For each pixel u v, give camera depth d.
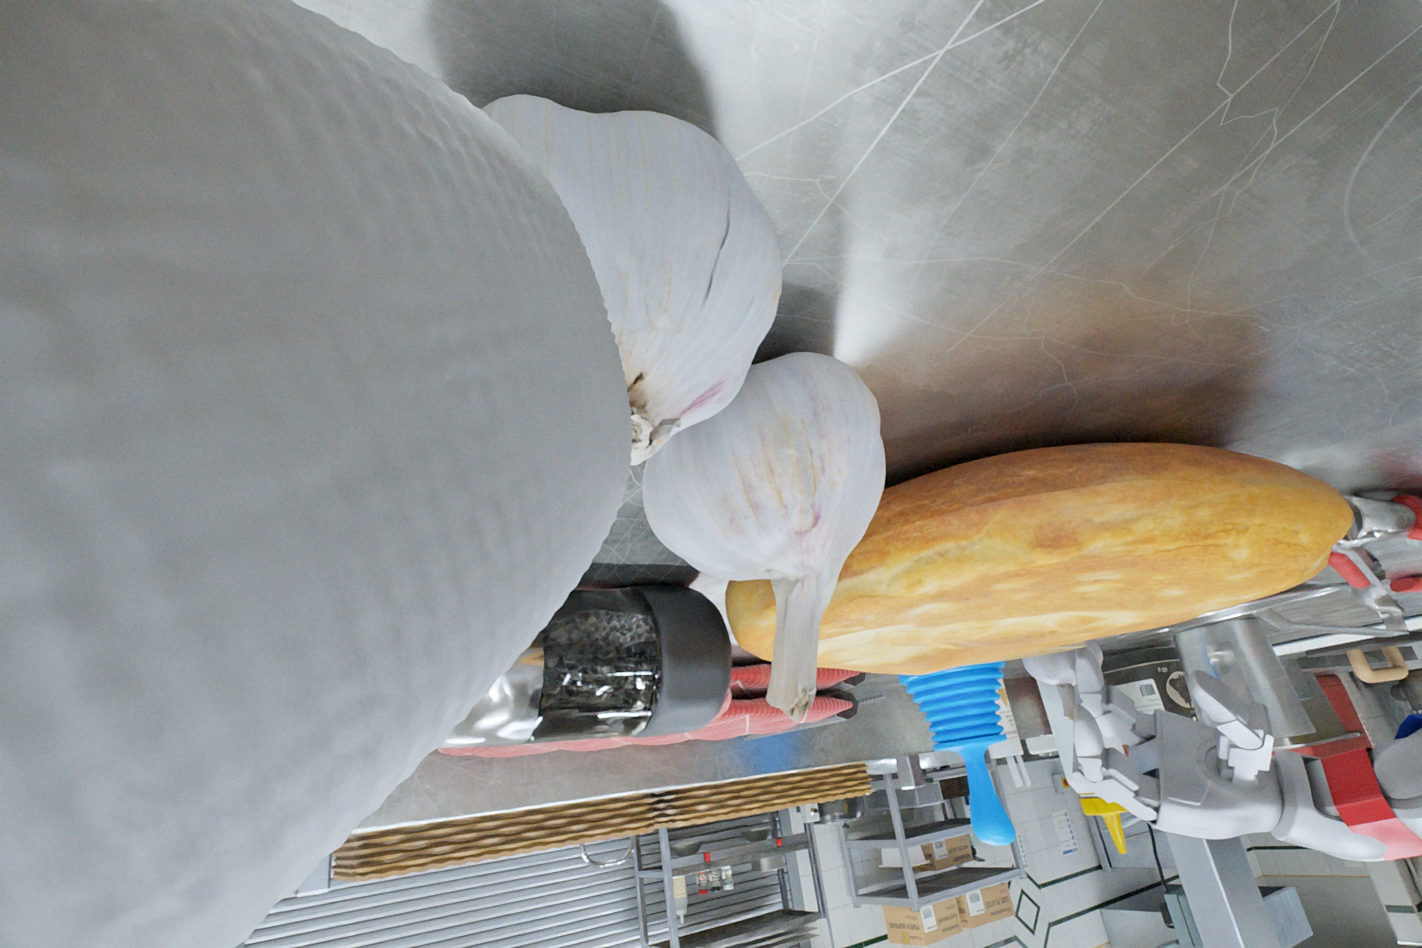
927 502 0.204
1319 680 1.964
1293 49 0.102
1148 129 0.112
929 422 0.199
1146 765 0.516
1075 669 0.526
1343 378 0.209
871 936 4.171
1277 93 0.109
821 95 0.098
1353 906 6.005
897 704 0.819
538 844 0.703
